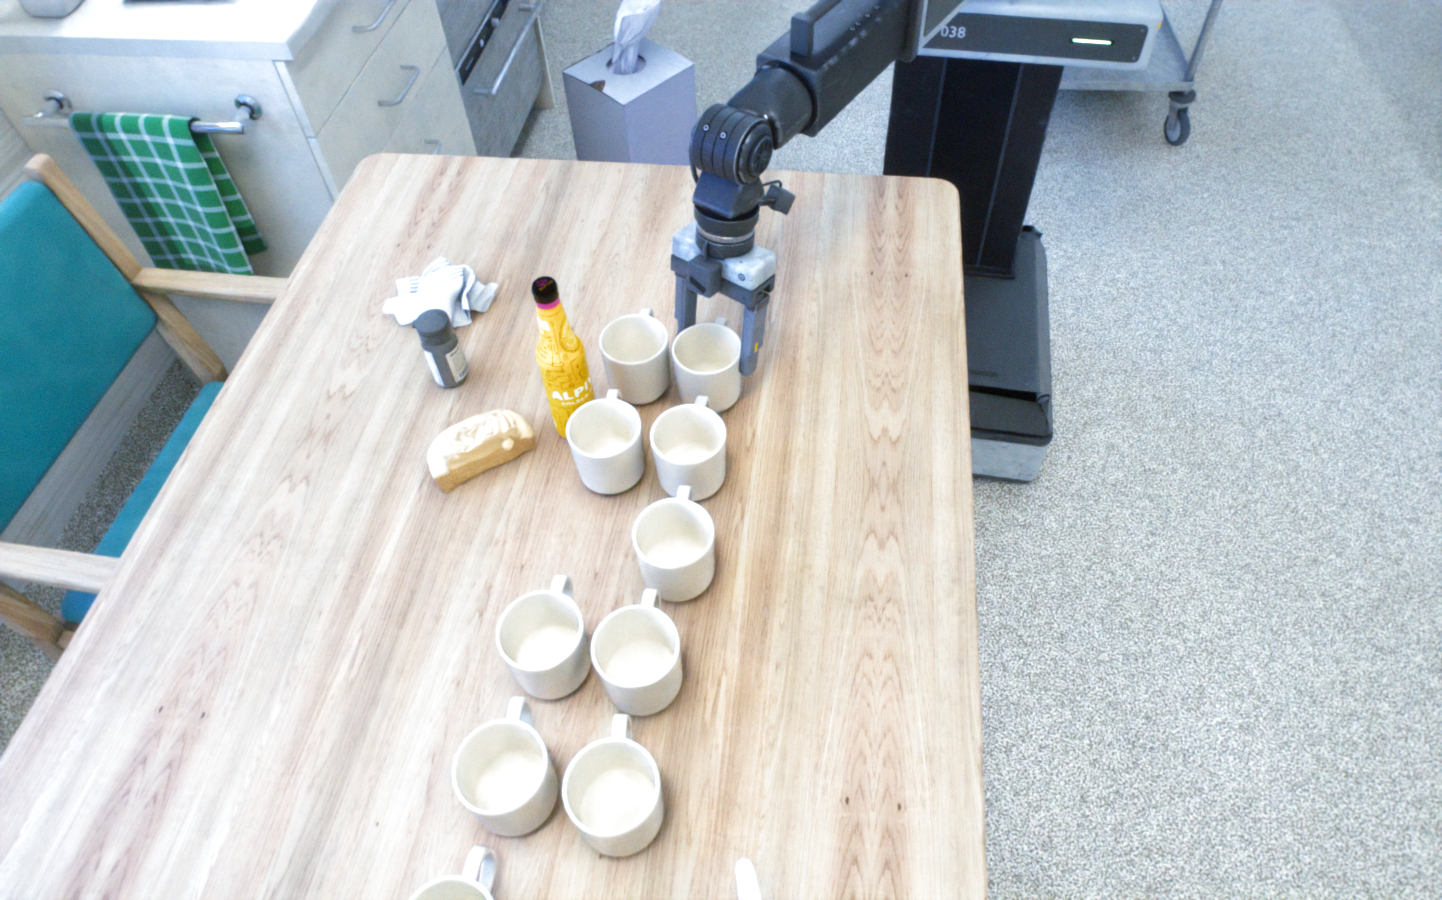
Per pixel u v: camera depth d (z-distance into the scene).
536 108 2.928
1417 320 2.203
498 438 1.060
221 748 0.895
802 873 0.803
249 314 2.003
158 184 1.635
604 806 0.837
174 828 0.849
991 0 1.311
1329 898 1.443
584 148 2.458
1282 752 1.587
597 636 0.863
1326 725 1.612
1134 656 1.710
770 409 1.131
